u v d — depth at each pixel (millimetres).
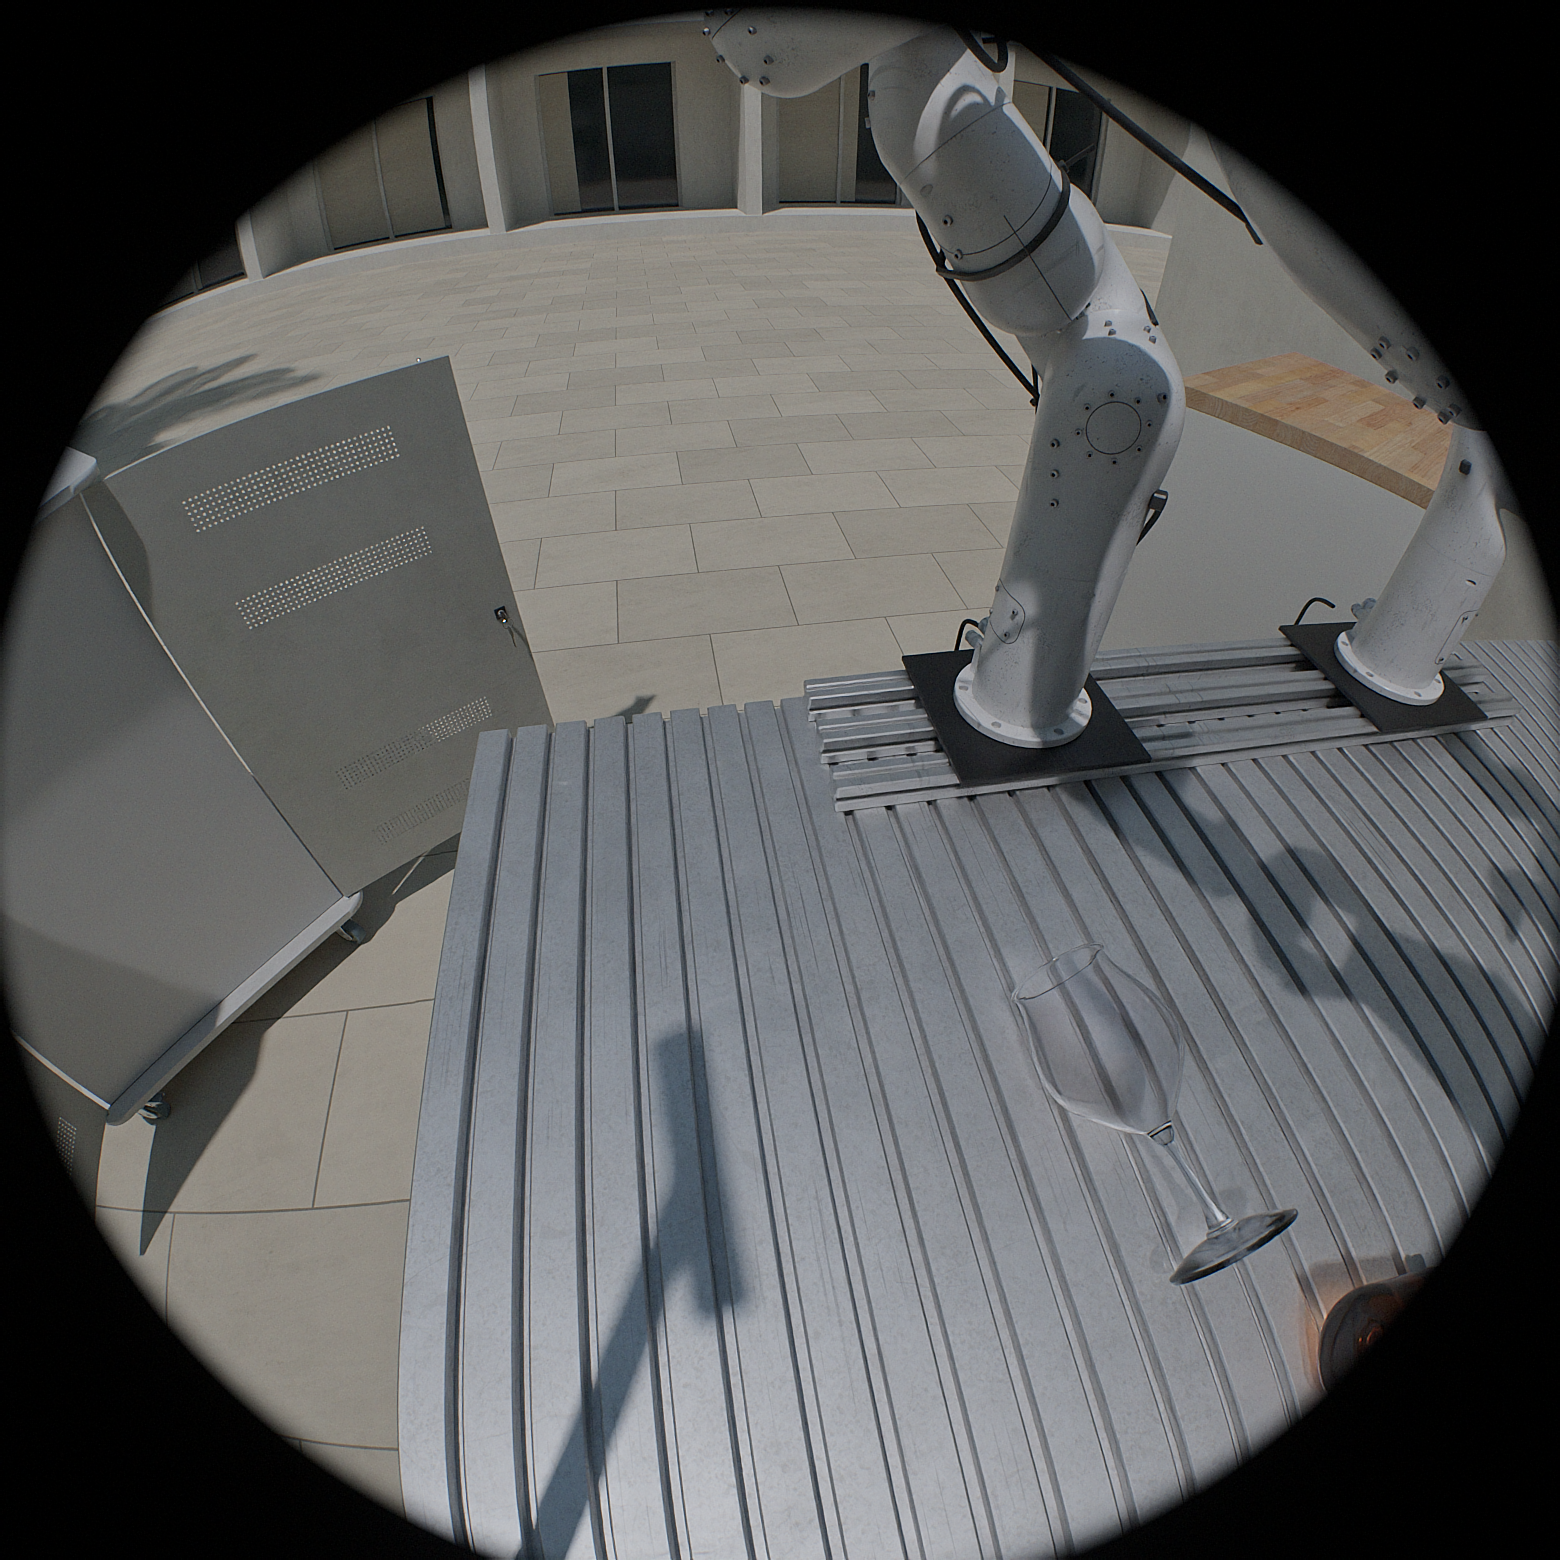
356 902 1427
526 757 645
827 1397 330
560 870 558
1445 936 509
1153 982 491
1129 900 539
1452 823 592
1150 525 488
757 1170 409
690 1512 293
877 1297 363
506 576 1277
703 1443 315
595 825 590
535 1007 491
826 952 509
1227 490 1314
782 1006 480
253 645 1028
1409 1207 373
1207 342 2470
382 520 1065
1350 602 1224
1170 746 614
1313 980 488
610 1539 289
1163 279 2613
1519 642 822
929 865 562
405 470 1045
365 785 1313
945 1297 362
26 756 809
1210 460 1311
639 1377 335
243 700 1062
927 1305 369
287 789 1202
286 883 1298
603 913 531
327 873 1358
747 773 632
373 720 1251
